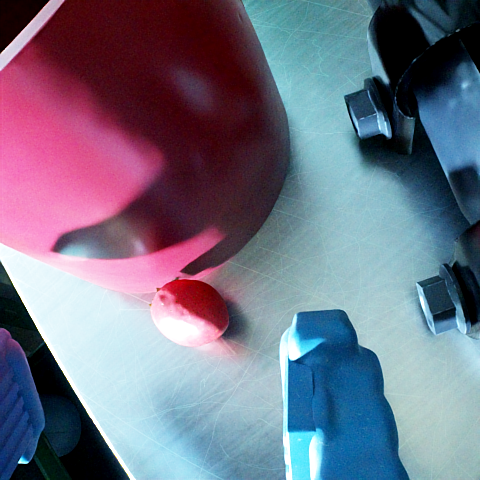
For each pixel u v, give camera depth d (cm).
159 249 15.3
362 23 20.1
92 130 10.9
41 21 9.1
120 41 10.2
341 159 18.8
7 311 75.2
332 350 11.6
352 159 18.7
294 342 11.7
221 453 17.0
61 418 87.2
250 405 17.2
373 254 17.6
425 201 17.6
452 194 17.4
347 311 17.3
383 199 18.0
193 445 17.3
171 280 17.9
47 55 9.3
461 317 14.2
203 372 17.9
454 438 15.3
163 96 11.6
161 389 18.2
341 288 17.5
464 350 15.9
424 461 15.3
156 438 17.7
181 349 18.4
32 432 13.7
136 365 18.6
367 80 16.8
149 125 11.7
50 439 83.0
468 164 12.6
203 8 11.9
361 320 17.1
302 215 18.6
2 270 83.2
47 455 57.3
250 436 16.9
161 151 12.3
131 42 10.4
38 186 11.4
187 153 12.9
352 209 18.2
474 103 12.3
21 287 20.8
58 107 10.1
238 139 14.3
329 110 19.4
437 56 13.3
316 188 18.7
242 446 16.9
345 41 20.1
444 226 17.2
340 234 18.0
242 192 16.0
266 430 16.9
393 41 13.8
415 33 13.1
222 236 16.9
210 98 12.7
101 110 10.7
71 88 10.0
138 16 10.3
